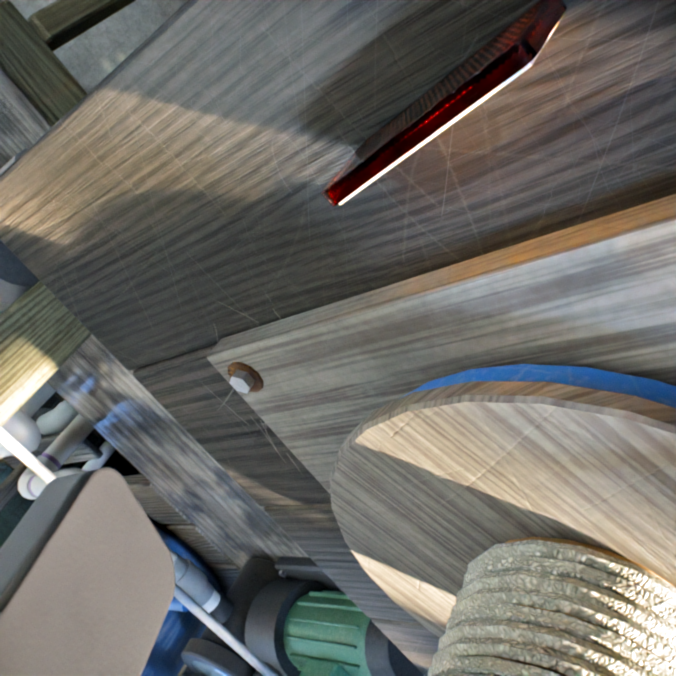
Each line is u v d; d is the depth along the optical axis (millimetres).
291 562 1485
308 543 590
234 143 328
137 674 86
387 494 368
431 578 410
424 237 316
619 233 253
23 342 862
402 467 344
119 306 469
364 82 277
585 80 240
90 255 443
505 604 306
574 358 301
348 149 302
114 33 1369
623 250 256
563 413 270
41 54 960
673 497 275
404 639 638
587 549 312
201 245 388
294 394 414
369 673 1224
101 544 85
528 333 303
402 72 267
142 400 1323
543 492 309
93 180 392
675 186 251
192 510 1580
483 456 310
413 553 399
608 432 266
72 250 448
